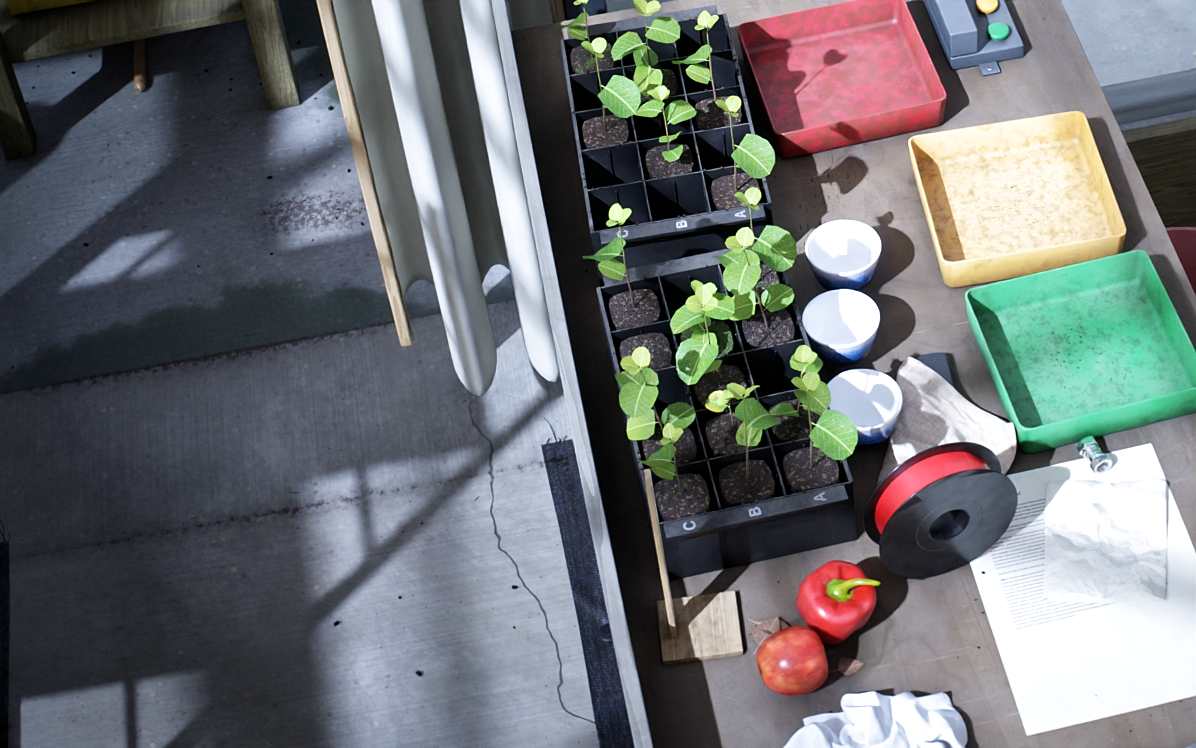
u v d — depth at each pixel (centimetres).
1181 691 245.0
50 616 364.0
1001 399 274.6
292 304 413.1
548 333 370.2
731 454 259.4
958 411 274.3
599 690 350.6
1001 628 252.5
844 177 305.2
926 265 293.1
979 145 305.2
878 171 305.7
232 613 363.8
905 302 288.7
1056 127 305.5
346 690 352.3
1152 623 251.7
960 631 252.6
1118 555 258.4
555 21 351.8
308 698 351.4
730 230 289.9
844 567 251.8
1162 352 279.9
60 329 410.8
